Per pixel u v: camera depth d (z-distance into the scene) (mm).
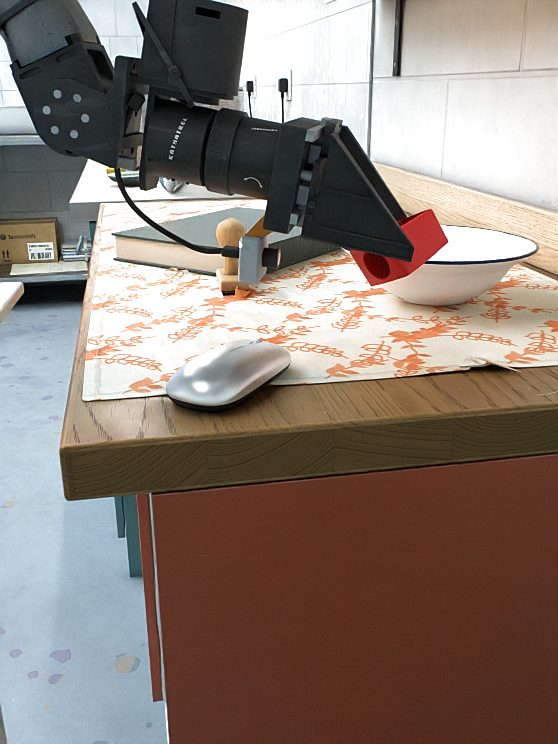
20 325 3773
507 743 633
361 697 583
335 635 557
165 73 517
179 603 521
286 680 563
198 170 541
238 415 508
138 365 599
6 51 4051
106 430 487
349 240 527
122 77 512
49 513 2093
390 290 748
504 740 631
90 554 1907
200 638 534
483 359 592
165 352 629
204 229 973
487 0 1034
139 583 1794
